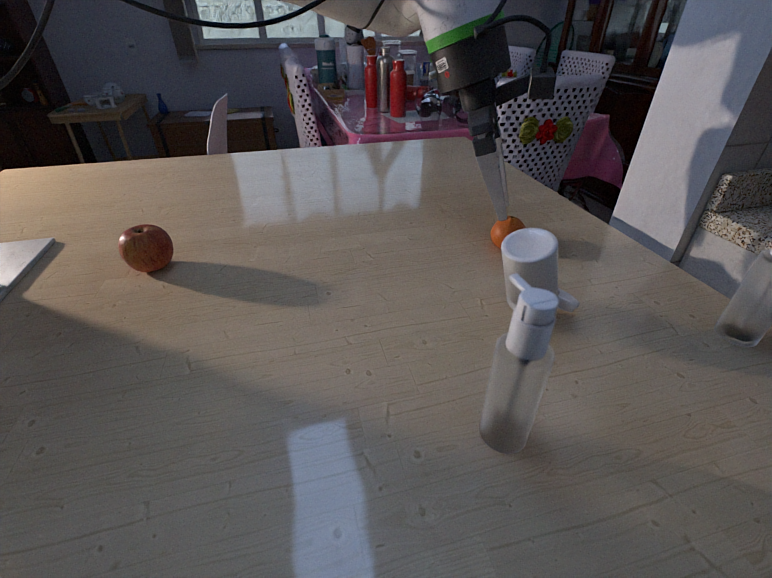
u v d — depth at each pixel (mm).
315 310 516
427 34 502
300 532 295
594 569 275
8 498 316
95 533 295
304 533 294
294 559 280
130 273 590
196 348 457
